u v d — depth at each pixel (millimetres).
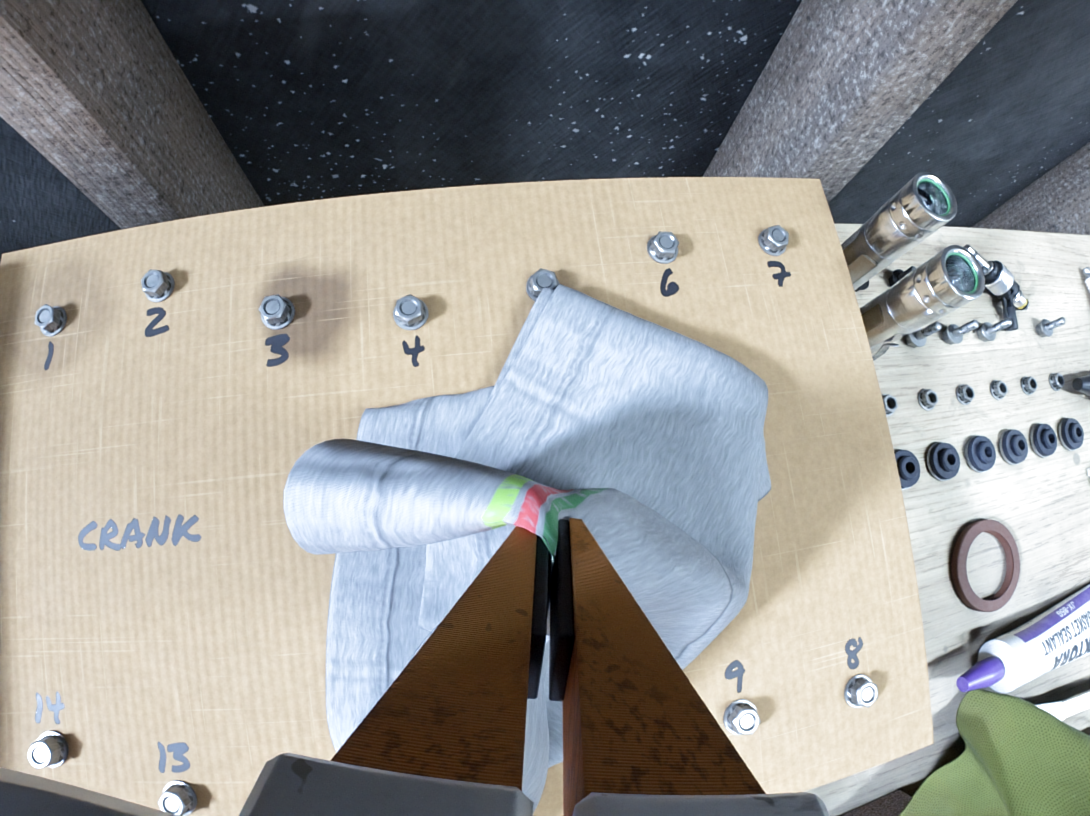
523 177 447
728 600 163
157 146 256
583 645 66
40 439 197
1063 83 349
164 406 207
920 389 330
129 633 186
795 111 321
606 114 384
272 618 194
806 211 257
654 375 210
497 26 296
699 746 51
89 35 191
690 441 205
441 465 106
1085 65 330
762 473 216
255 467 206
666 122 398
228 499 202
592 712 55
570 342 215
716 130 410
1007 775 258
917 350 336
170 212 277
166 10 238
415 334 224
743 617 211
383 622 197
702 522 201
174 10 239
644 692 59
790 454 228
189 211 295
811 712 205
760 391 211
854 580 219
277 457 207
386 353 221
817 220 257
